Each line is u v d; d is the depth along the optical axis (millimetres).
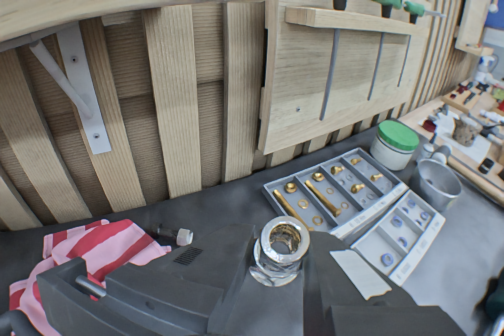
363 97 323
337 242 85
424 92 521
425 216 213
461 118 339
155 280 58
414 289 141
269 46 236
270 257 84
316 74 261
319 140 398
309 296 66
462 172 238
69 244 247
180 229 267
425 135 410
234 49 253
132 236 275
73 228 295
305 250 81
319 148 411
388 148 311
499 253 113
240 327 171
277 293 197
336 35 207
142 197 329
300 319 165
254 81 284
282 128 289
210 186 388
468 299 98
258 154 385
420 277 149
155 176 339
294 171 362
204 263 79
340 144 408
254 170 404
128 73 247
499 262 105
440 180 251
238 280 79
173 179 328
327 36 237
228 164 347
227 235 105
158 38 223
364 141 404
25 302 162
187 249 91
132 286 54
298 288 196
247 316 180
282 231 101
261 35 253
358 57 272
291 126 293
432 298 122
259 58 269
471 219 173
